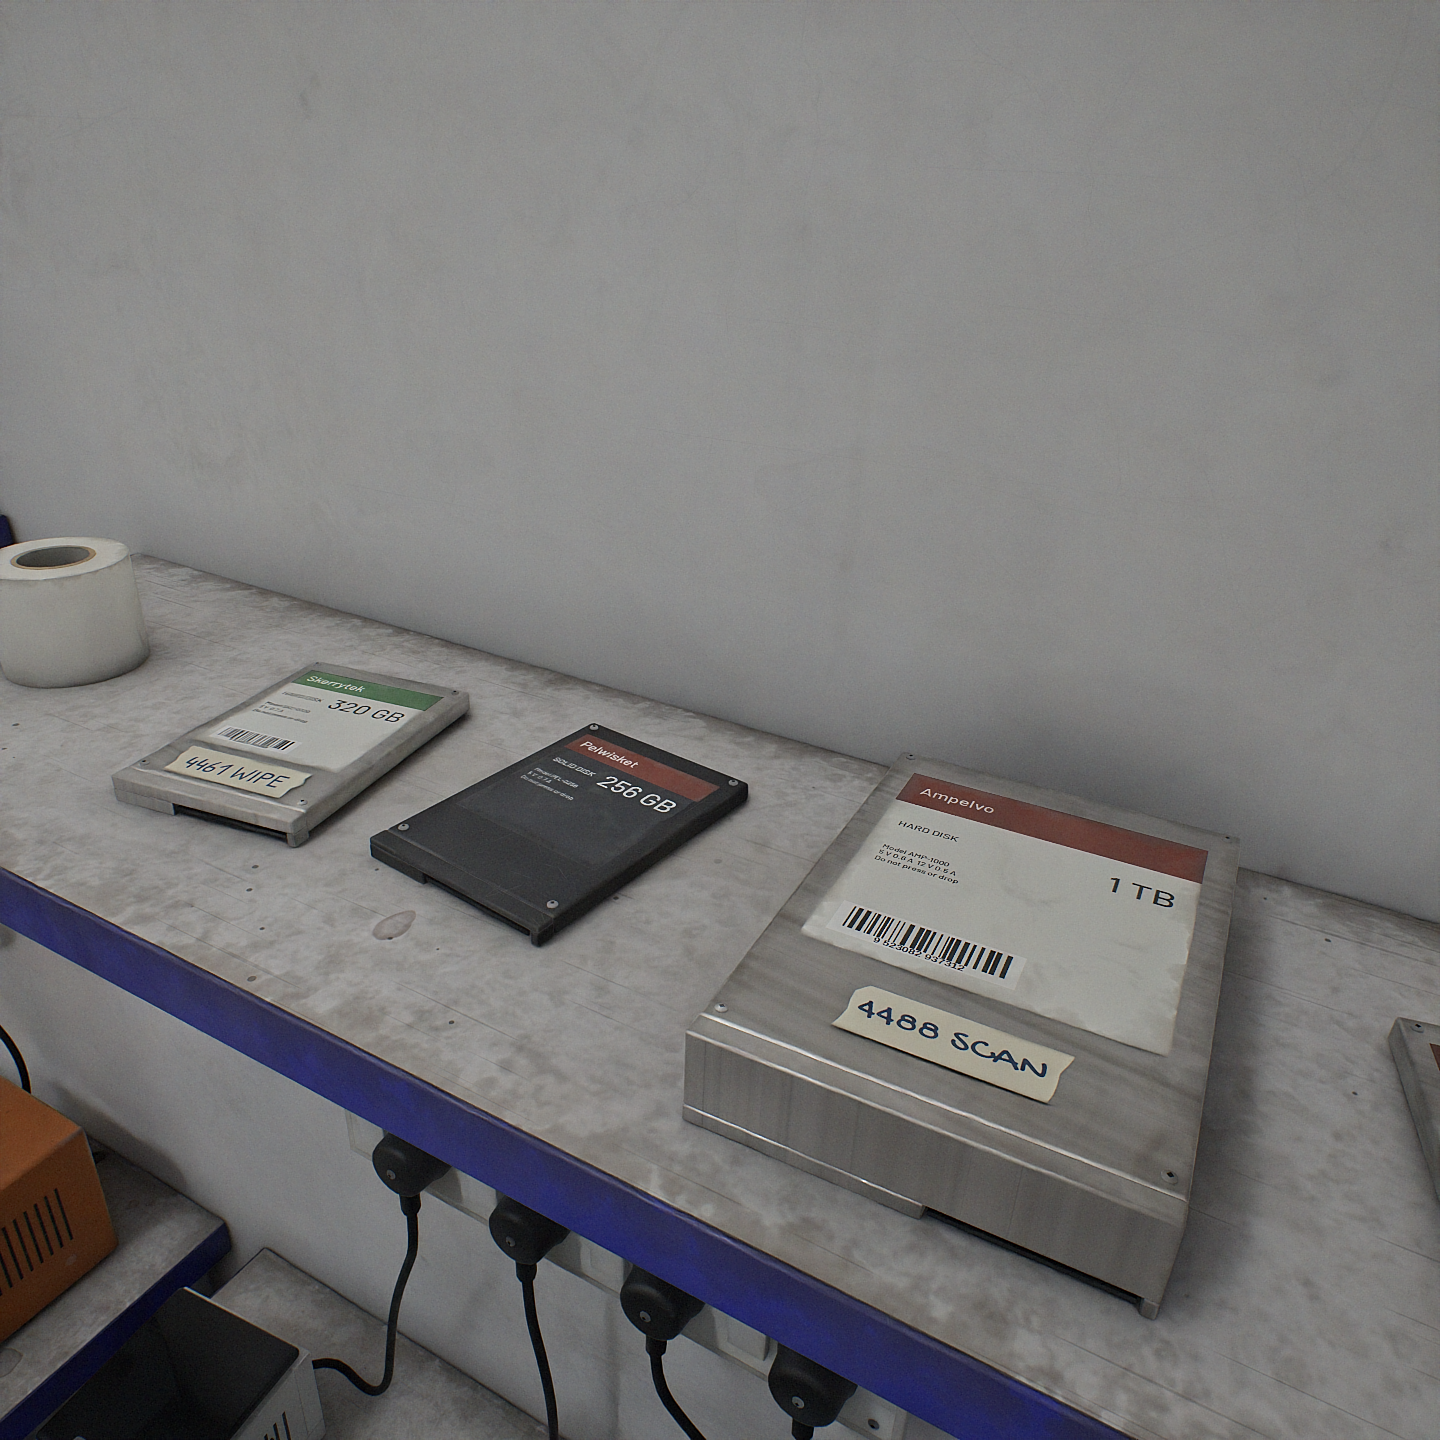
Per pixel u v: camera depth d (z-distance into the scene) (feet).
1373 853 1.073
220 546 1.749
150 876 1.043
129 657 1.434
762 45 1.063
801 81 1.058
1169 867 0.975
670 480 1.299
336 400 1.509
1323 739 1.055
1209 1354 0.661
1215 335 0.971
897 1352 0.675
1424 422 0.921
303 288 1.462
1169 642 1.091
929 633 1.212
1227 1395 0.639
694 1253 0.737
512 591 1.486
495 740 1.313
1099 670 1.136
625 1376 2.104
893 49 1.009
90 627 1.377
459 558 1.510
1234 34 0.885
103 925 0.977
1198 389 0.994
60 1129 2.452
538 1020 0.892
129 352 1.679
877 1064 0.746
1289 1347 0.667
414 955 0.957
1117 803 1.181
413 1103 0.837
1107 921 0.900
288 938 0.970
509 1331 2.256
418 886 1.047
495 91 1.218
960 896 0.923
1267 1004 0.947
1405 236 0.881
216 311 1.556
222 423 1.638
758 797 1.221
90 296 1.673
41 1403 2.363
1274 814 1.105
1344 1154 0.803
